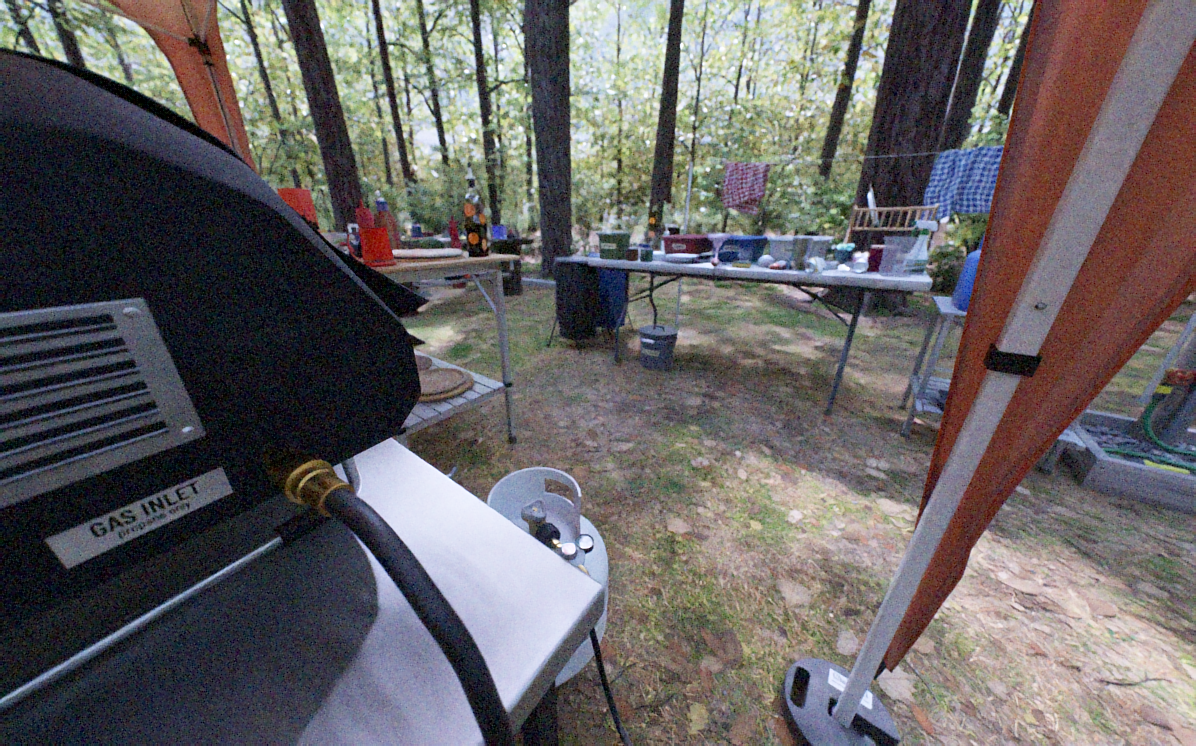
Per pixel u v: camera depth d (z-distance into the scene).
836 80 13.165
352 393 0.264
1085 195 0.356
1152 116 0.322
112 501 0.175
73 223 0.152
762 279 1.935
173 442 0.188
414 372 0.305
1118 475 1.357
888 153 3.736
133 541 0.184
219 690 0.216
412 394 0.307
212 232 0.187
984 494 0.479
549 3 5.510
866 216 1.879
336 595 0.270
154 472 0.185
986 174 2.179
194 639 0.242
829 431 1.807
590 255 3.137
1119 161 0.339
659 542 1.189
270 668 0.226
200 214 0.182
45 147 0.143
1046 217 0.405
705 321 3.824
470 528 0.329
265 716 0.204
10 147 0.137
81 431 0.161
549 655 0.232
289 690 0.215
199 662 0.230
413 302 0.362
